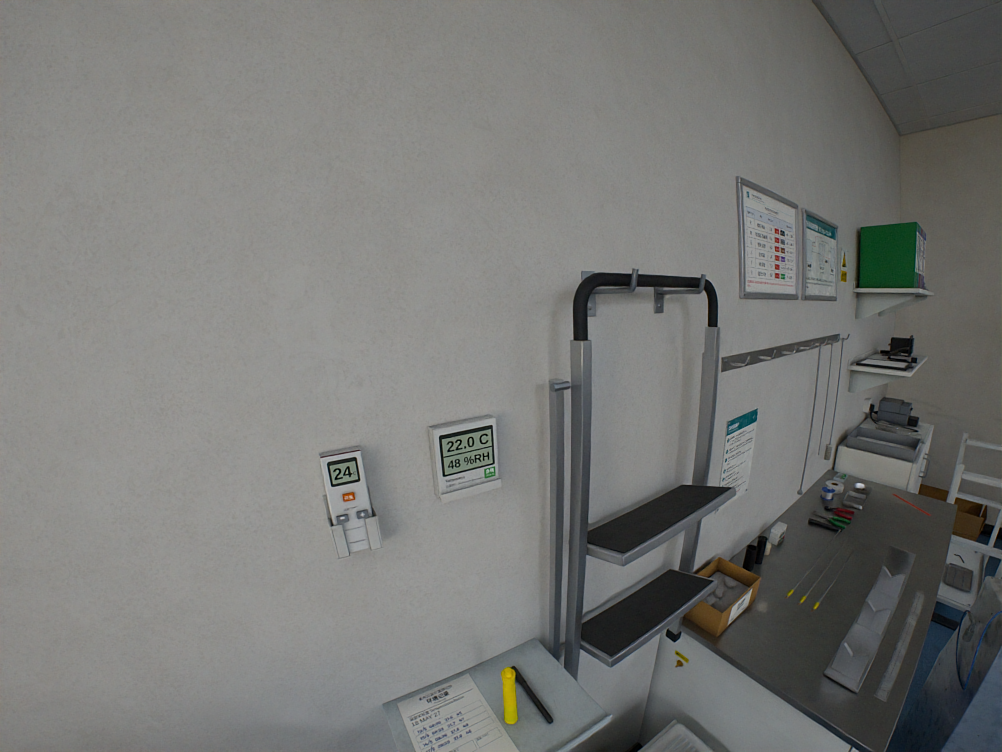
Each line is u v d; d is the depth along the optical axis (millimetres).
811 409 1407
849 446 1683
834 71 1271
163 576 396
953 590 1431
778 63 984
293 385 461
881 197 1826
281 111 397
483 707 580
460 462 566
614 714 1004
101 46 284
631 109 675
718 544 1113
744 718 775
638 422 794
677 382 847
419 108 481
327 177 441
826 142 1245
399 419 540
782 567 1096
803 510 1402
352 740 564
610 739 1033
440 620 622
